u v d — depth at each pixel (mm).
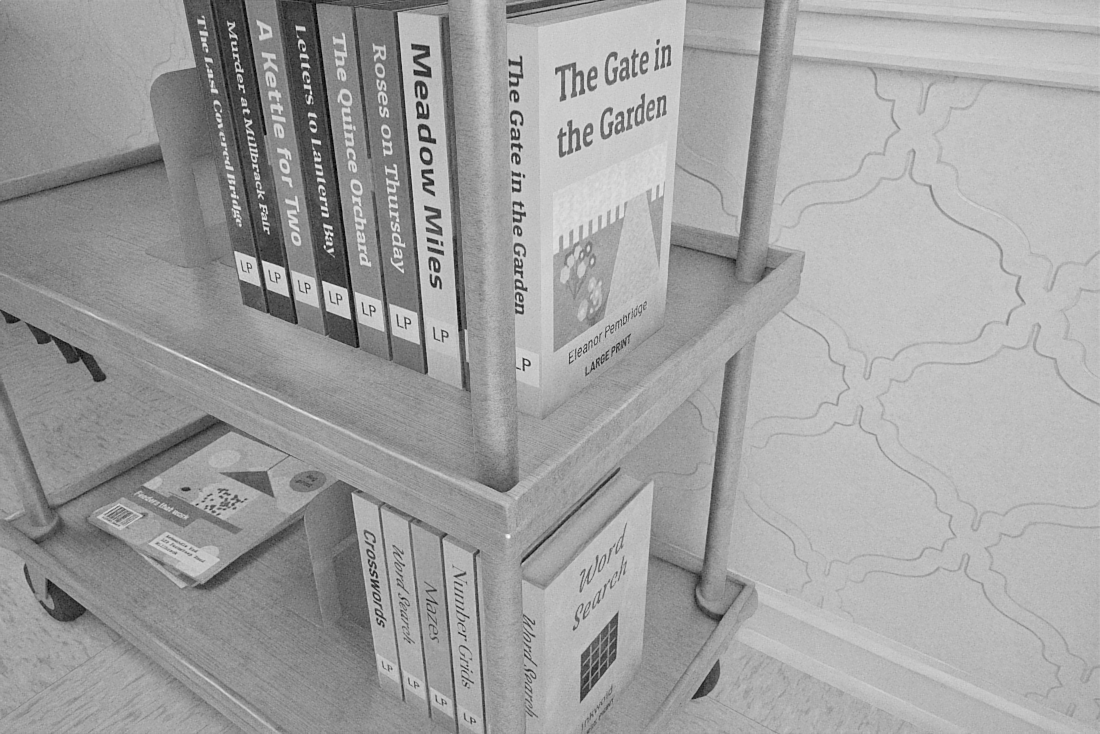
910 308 797
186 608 921
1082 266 701
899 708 980
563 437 529
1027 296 734
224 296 709
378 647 800
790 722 979
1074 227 693
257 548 1003
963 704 935
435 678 762
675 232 798
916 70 705
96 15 1366
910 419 842
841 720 981
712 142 844
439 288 551
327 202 581
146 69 1346
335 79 529
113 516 1033
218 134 621
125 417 1538
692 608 919
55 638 1090
